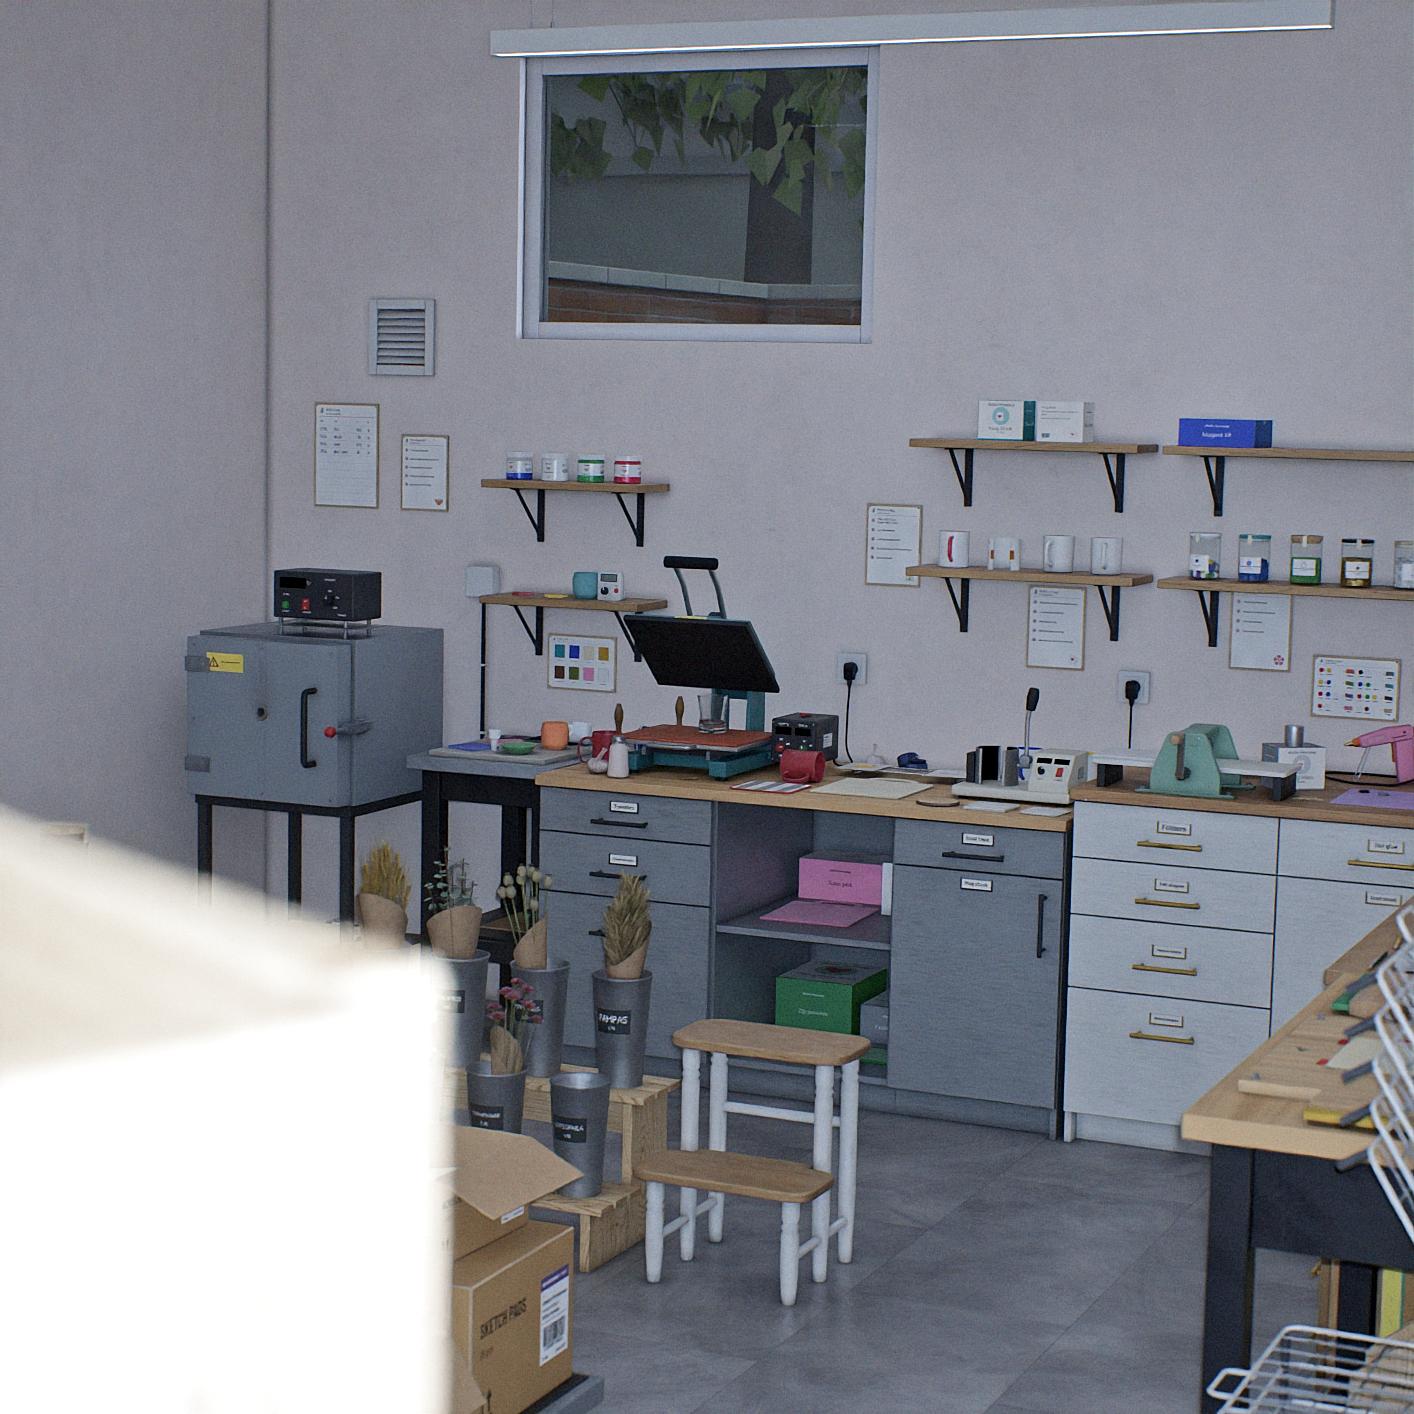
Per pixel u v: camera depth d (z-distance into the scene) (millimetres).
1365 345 6961
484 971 6060
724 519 7745
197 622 8083
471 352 8032
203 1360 508
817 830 7692
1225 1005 6561
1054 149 7249
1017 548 7277
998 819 6740
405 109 8047
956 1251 5895
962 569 7272
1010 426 7216
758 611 7728
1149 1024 6644
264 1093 510
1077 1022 6719
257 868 8456
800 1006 7418
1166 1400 5045
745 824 7260
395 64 8047
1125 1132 6761
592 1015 7280
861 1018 7356
